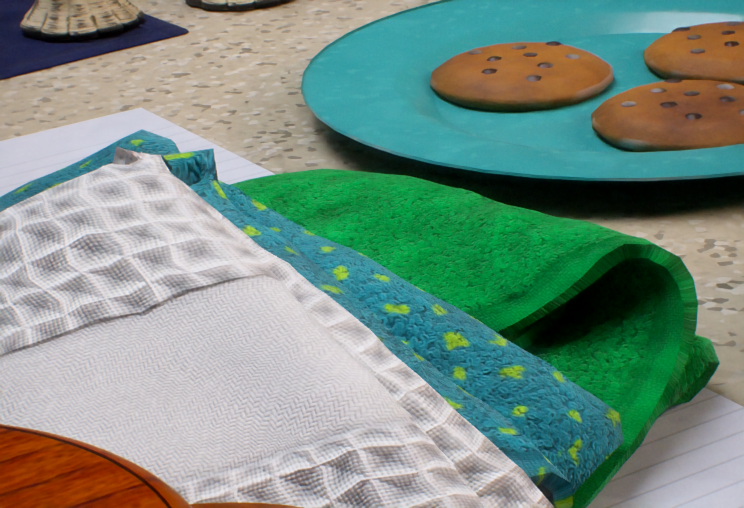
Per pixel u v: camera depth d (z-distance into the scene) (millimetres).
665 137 538
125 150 351
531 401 359
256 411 312
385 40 629
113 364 321
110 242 336
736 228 500
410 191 437
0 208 383
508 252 405
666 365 388
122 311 328
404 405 324
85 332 326
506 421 345
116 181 346
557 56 600
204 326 323
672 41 609
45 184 384
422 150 533
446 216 425
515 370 364
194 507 225
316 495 303
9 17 719
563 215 515
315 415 309
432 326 368
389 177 449
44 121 611
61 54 673
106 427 312
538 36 643
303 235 391
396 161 560
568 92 581
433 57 620
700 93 559
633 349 394
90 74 652
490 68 592
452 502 300
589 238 399
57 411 315
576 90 582
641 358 391
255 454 308
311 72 601
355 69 604
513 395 360
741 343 440
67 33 682
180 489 303
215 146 578
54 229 340
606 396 386
